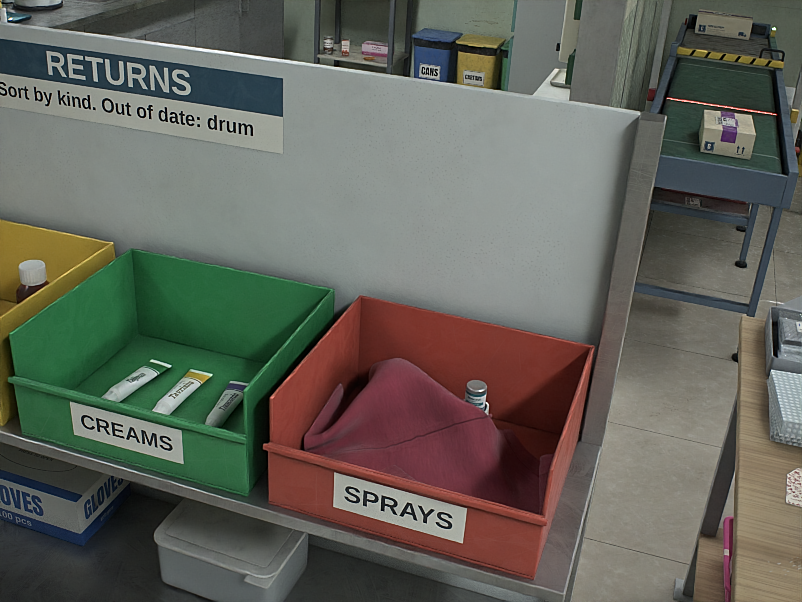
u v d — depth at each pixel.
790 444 1.655
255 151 1.041
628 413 3.146
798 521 1.468
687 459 2.932
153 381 1.095
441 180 0.983
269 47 5.866
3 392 0.995
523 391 1.039
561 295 0.994
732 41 5.039
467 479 0.941
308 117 1.002
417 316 1.044
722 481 2.217
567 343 0.995
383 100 0.966
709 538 2.283
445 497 0.836
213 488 0.937
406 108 0.961
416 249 1.028
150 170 1.099
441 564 0.868
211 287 1.120
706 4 5.676
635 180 0.899
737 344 3.616
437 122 0.957
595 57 2.906
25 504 1.245
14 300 1.240
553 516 0.921
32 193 1.174
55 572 1.200
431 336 1.049
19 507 1.253
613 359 0.988
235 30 5.398
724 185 3.066
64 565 1.212
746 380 1.844
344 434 0.980
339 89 0.977
